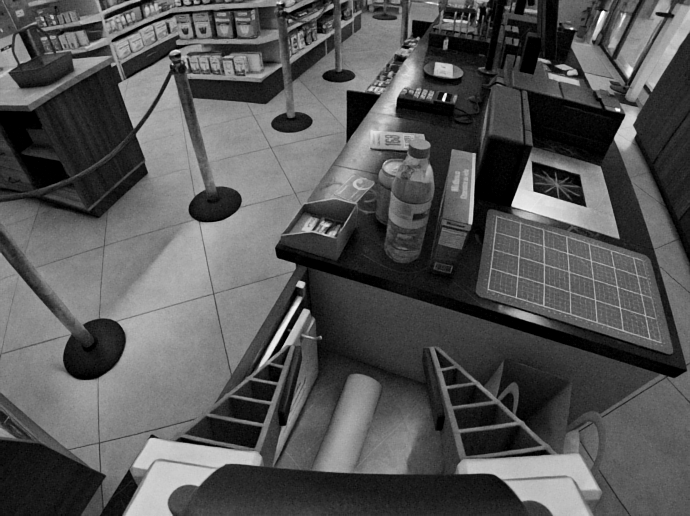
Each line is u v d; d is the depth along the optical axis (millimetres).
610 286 568
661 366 471
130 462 1303
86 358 1579
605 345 500
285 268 1892
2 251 1107
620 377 532
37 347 1679
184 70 1623
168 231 2155
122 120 2221
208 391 1488
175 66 1588
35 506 960
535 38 957
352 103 1251
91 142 2060
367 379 764
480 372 704
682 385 1258
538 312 552
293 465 732
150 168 2646
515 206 724
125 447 1344
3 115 1914
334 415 738
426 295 611
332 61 3847
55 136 1821
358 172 833
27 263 1201
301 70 3561
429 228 699
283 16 2236
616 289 562
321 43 3780
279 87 3300
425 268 635
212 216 2163
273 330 625
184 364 1577
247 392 111
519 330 569
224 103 3284
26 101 1632
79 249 2130
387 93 1113
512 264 621
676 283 1600
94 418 1427
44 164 2303
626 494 1042
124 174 2389
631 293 553
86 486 1171
